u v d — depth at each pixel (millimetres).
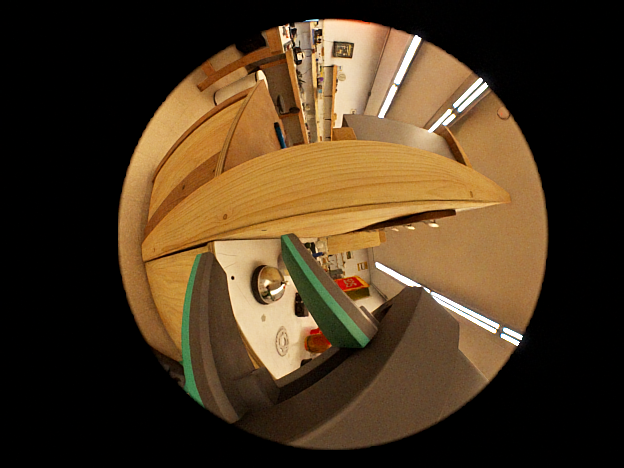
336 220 154
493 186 140
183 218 93
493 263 412
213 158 118
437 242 1268
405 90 689
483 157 336
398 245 2401
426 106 614
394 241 2559
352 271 4717
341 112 2144
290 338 216
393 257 2686
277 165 105
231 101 120
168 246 87
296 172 105
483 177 133
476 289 578
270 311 185
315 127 2634
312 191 106
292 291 337
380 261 3544
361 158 109
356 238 1647
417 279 1770
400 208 125
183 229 93
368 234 1658
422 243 1609
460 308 702
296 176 105
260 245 214
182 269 101
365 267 4747
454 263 961
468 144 429
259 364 94
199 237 96
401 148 113
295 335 249
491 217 431
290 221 106
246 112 123
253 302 146
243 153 153
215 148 126
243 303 123
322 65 711
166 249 86
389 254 2888
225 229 100
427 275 1499
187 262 103
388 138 161
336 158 108
